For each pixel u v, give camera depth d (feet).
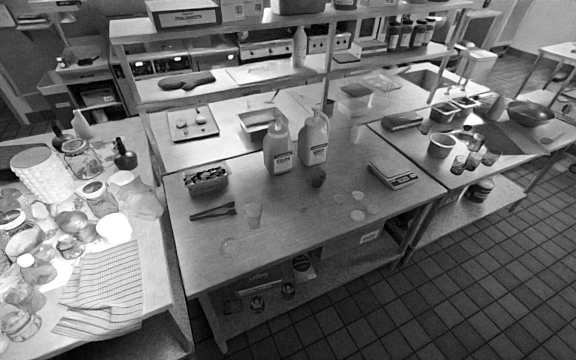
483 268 7.109
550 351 5.714
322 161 5.477
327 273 6.018
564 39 17.038
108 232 4.162
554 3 17.009
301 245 4.087
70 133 6.196
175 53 10.113
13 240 3.554
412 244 6.519
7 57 10.337
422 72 9.545
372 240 6.681
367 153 5.812
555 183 9.596
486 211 7.439
